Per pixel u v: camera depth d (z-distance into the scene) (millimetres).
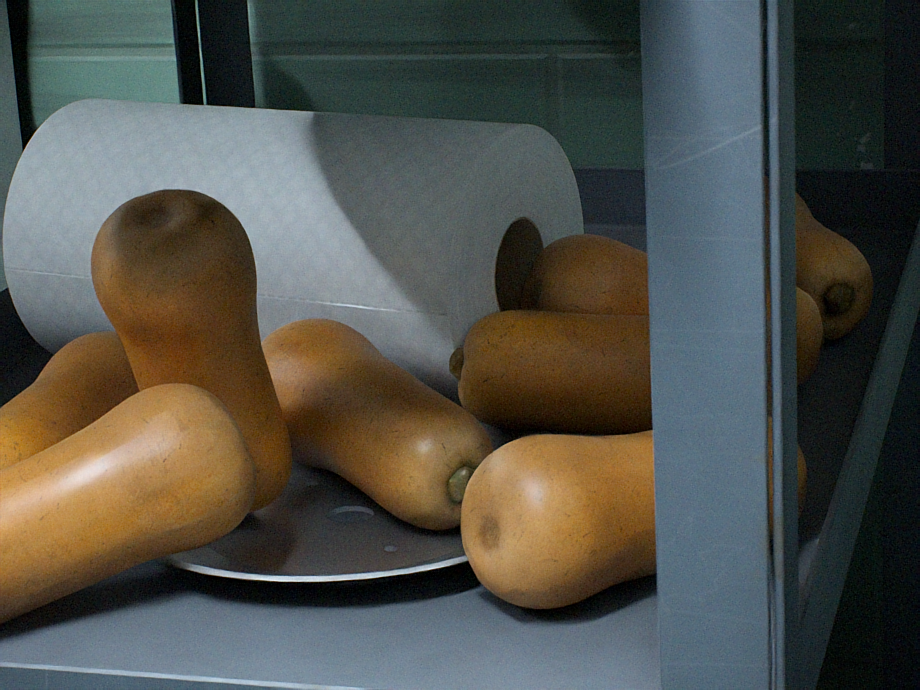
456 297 909
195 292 782
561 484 739
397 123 959
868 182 1220
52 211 998
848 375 994
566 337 884
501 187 933
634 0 1350
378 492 830
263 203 947
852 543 803
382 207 920
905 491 1270
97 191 989
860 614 1428
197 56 1301
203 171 968
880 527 1407
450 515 823
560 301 921
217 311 790
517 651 738
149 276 779
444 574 803
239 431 784
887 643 1301
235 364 810
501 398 883
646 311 928
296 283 937
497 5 1373
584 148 1385
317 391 861
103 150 999
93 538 762
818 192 1229
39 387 870
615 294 921
